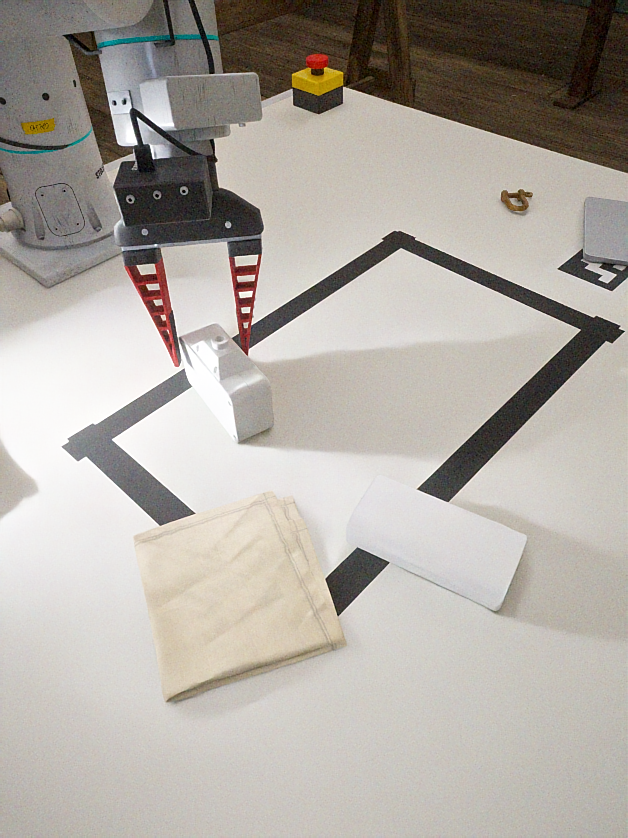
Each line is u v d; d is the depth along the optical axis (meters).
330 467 0.617
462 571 0.514
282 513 0.578
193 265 0.864
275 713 0.462
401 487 0.570
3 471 0.623
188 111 0.503
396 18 2.271
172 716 0.462
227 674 0.474
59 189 0.830
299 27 4.051
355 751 0.444
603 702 0.463
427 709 0.462
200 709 0.465
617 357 0.718
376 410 0.669
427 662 0.485
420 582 0.531
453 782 0.430
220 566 0.539
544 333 0.750
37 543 0.565
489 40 3.794
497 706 0.462
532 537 0.559
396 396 0.683
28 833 0.417
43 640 0.504
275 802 0.424
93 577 0.541
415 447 0.632
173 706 0.467
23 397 0.693
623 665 0.481
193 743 0.450
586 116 3.025
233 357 0.615
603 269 0.835
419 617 0.510
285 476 0.611
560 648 0.491
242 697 0.470
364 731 0.452
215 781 0.433
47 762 0.444
